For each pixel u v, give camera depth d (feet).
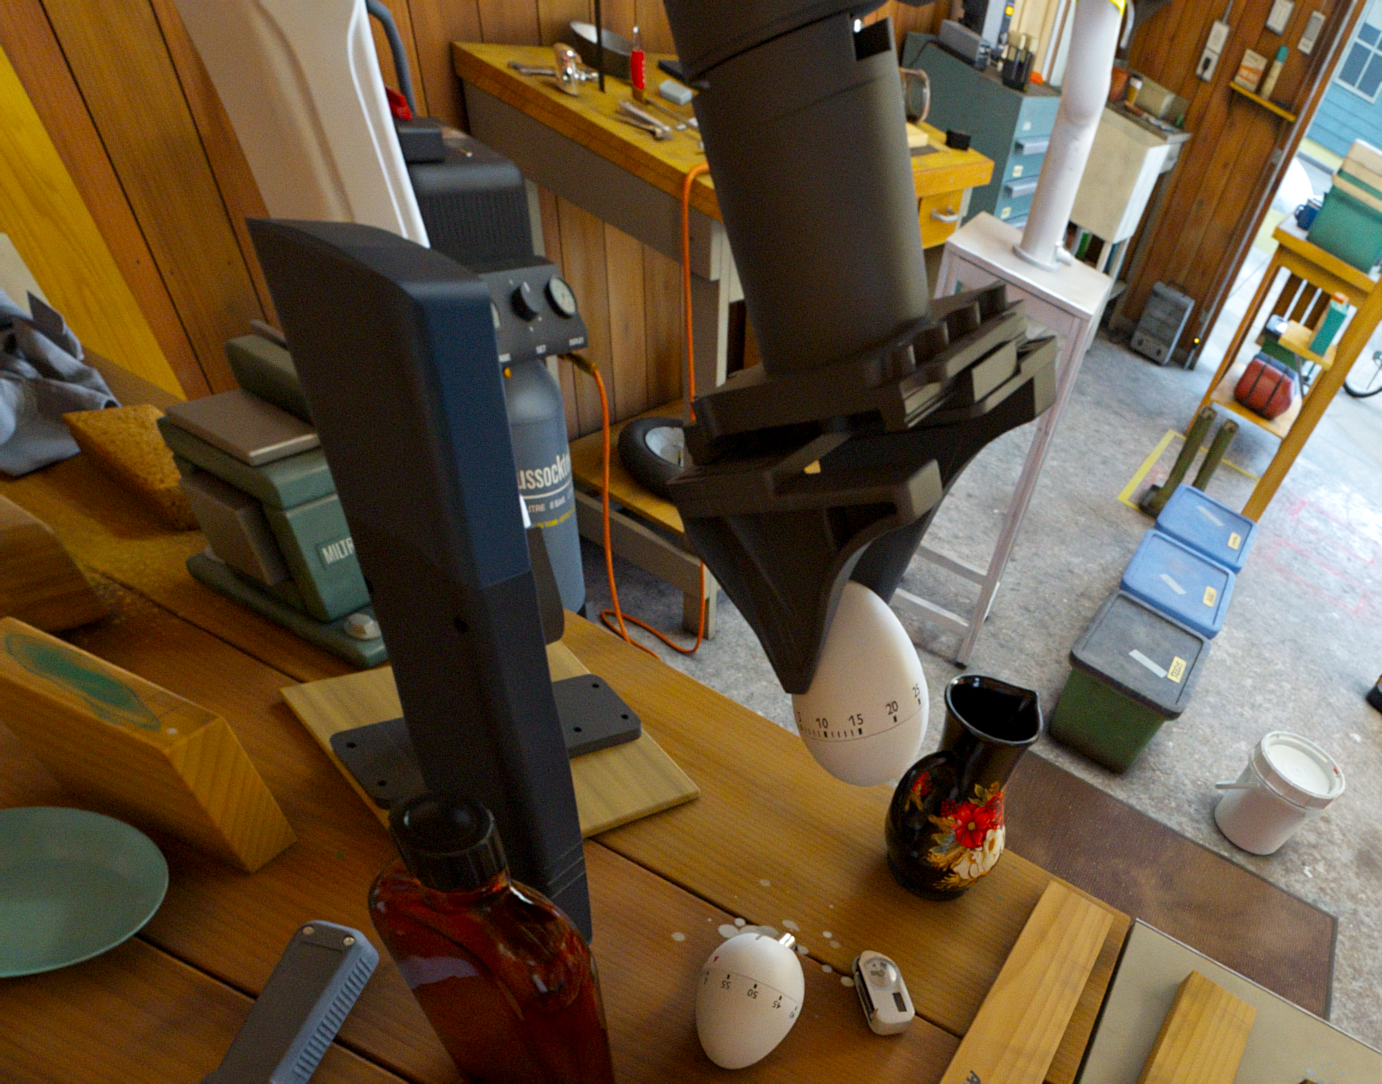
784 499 0.742
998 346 0.735
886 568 1.028
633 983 1.538
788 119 0.586
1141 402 14.368
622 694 1.950
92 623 1.597
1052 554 10.000
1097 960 1.962
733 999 1.366
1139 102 13.307
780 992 1.400
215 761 1.257
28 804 1.366
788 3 0.544
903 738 1.081
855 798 2.006
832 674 1.004
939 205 6.904
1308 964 7.145
